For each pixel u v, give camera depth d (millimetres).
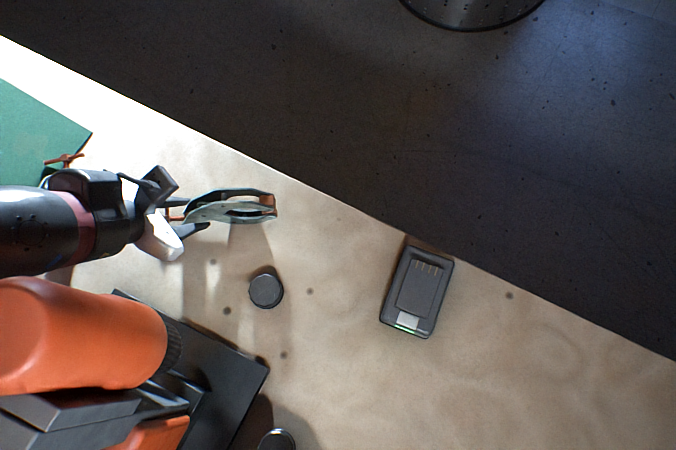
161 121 930
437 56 1893
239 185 895
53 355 375
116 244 662
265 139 1839
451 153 1799
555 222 1726
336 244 863
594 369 801
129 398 528
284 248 865
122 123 932
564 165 1773
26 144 925
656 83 1832
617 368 801
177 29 1958
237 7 1973
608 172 1761
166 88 1901
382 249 858
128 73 1920
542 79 1854
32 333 370
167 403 676
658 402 788
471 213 1744
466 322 824
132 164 912
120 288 859
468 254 1710
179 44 1943
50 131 929
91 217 624
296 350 823
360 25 1936
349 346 822
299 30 1940
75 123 932
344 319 832
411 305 772
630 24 1890
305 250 863
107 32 1964
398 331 825
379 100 1859
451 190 1766
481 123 1822
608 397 792
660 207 1726
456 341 818
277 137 1839
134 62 1931
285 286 849
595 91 1834
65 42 1958
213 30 1953
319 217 876
